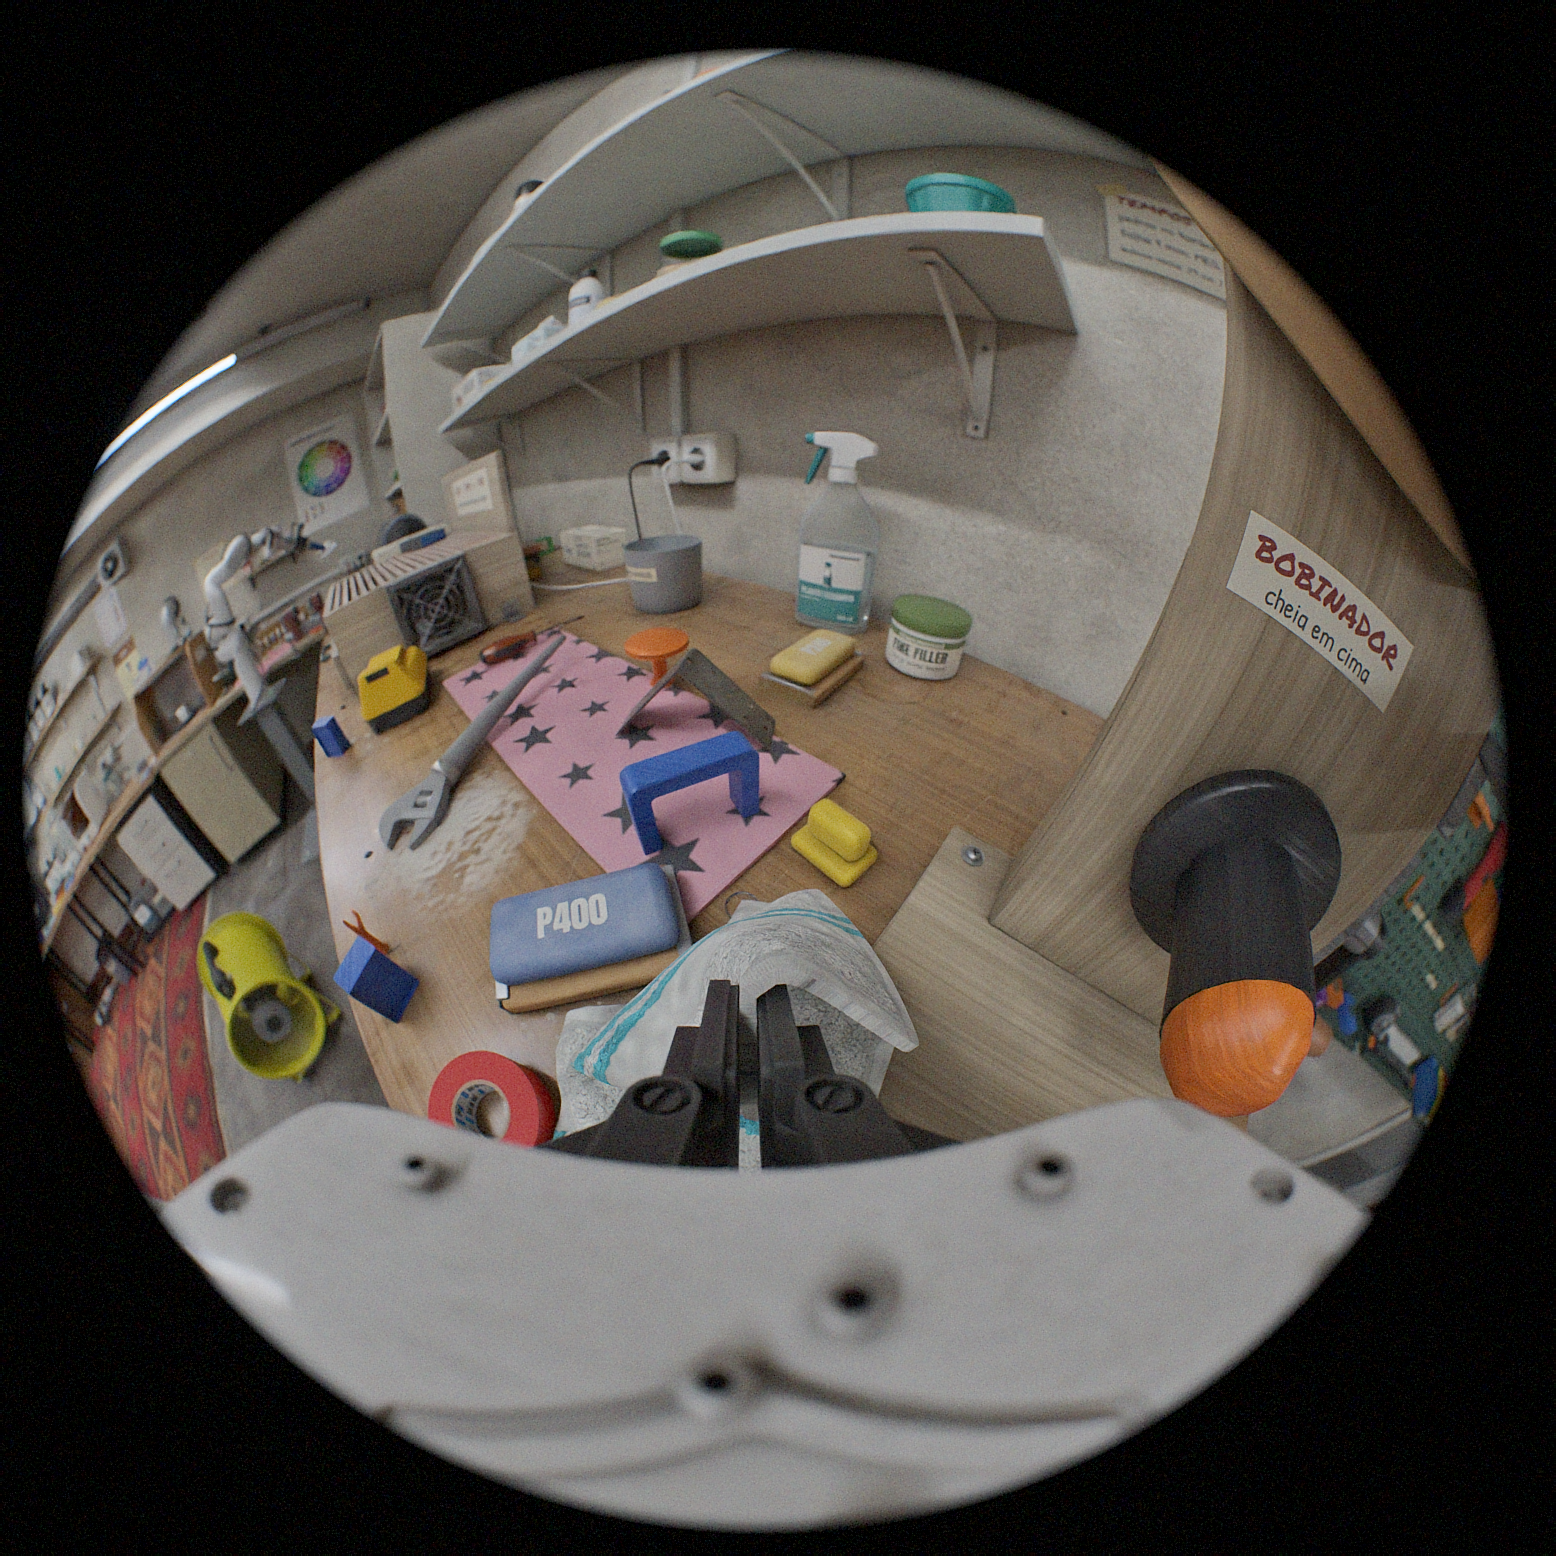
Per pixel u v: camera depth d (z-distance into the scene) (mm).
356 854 247
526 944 179
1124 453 248
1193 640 85
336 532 1298
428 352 540
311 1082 635
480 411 625
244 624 1033
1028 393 272
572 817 279
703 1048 66
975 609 470
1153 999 149
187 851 812
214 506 571
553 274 385
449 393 681
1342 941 67
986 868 237
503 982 172
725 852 262
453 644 515
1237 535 58
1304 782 68
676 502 678
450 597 456
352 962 148
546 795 293
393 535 663
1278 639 62
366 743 350
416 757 332
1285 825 71
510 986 182
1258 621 65
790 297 266
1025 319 205
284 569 1137
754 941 111
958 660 422
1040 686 441
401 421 630
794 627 515
